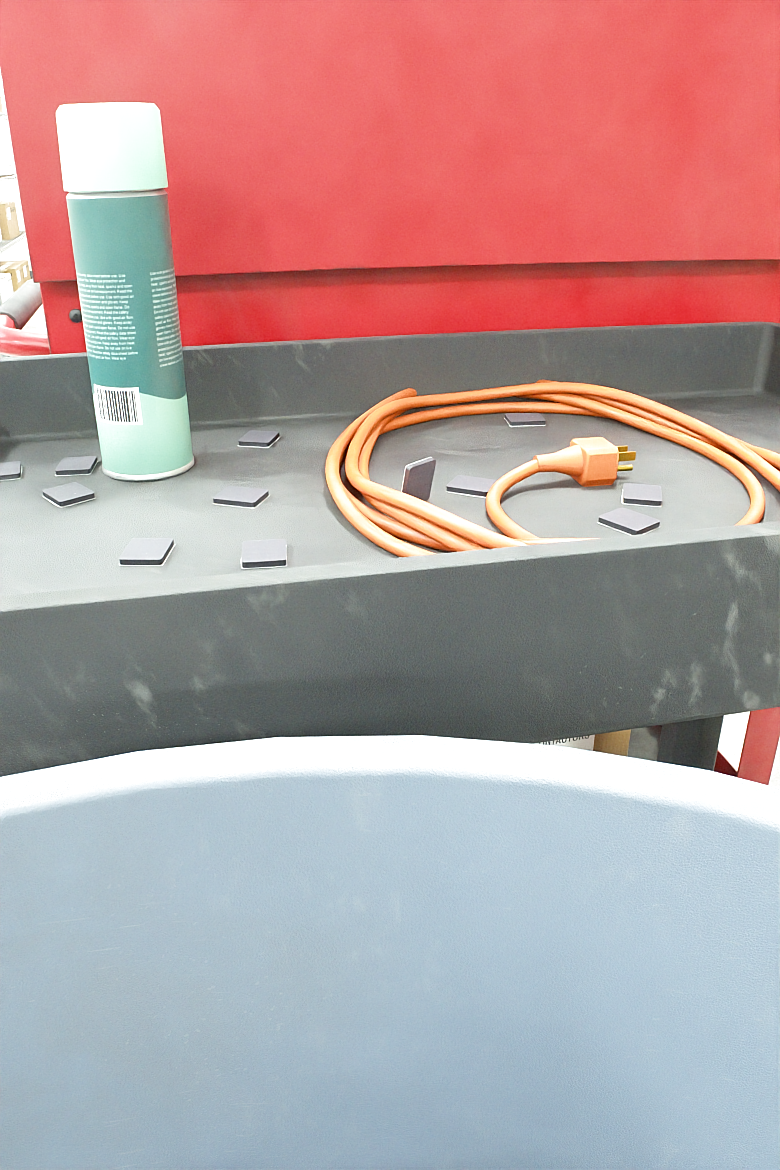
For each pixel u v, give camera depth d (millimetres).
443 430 739
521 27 692
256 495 596
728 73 742
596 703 402
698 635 398
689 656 402
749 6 719
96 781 261
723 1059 278
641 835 260
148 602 335
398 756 272
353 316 807
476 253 773
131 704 351
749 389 846
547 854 272
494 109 719
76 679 342
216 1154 325
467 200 750
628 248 800
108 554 523
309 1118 325
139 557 509
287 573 349
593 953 281
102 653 340
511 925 285
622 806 259
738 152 777
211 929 284
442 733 390
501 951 289
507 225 767
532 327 848
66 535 549
